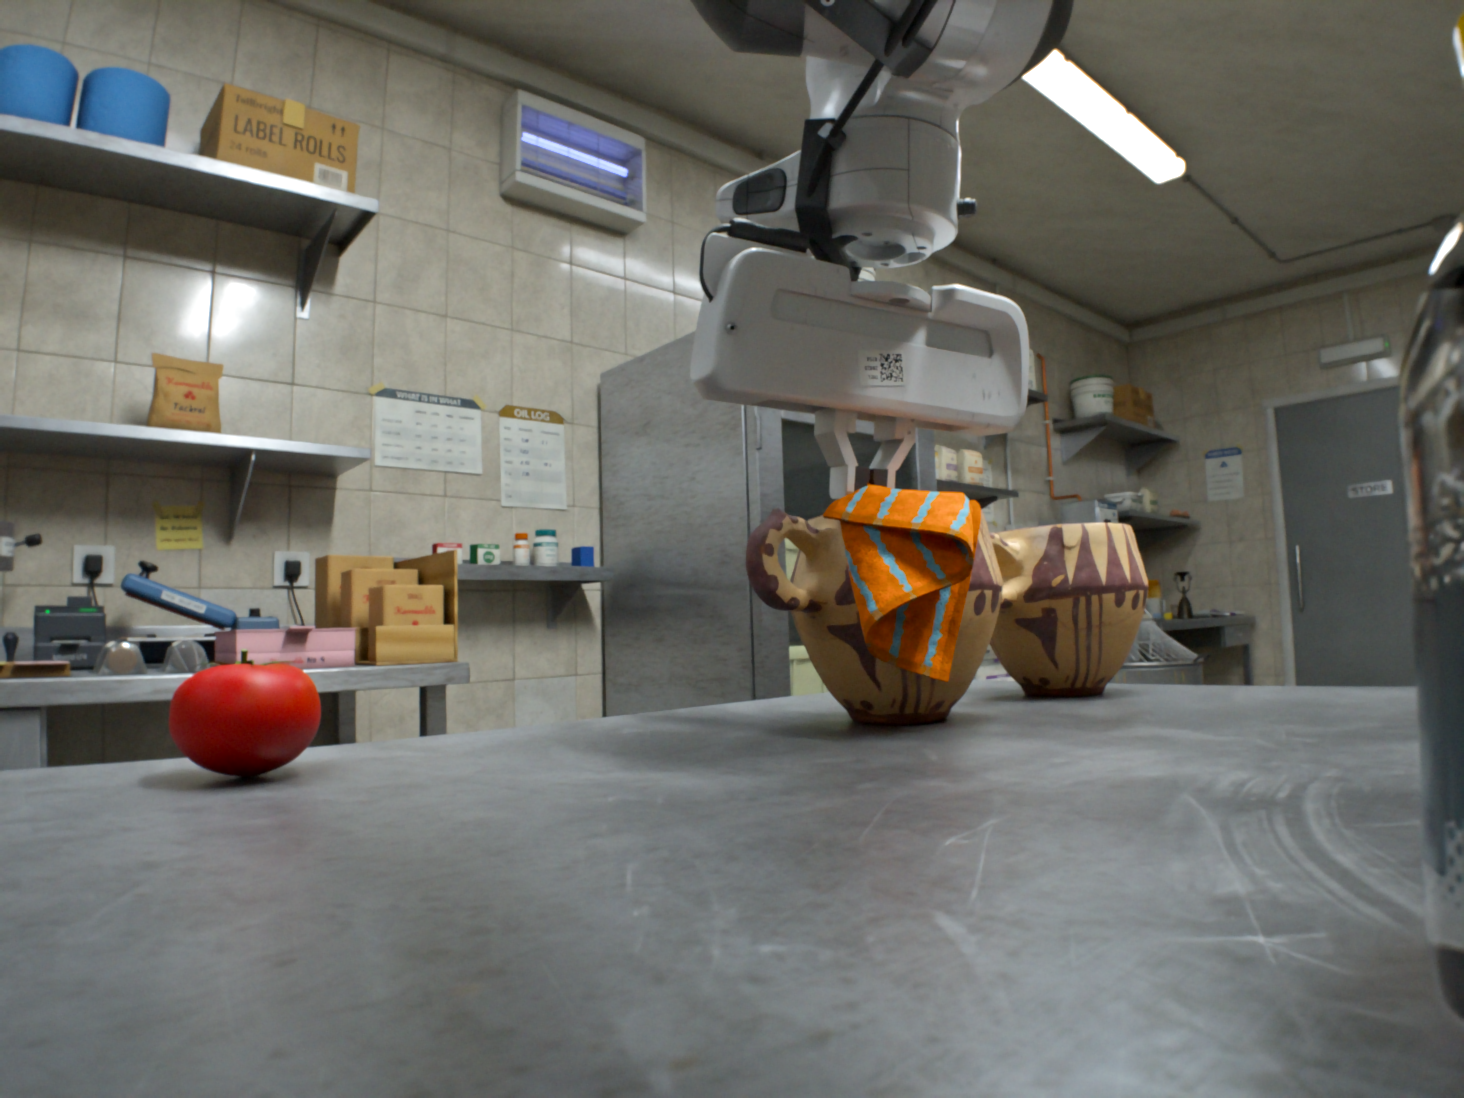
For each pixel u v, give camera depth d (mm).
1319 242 4043
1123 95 2873
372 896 181
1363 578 4266
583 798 286
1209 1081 94
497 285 2478
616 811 264
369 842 229
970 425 484
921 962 139
